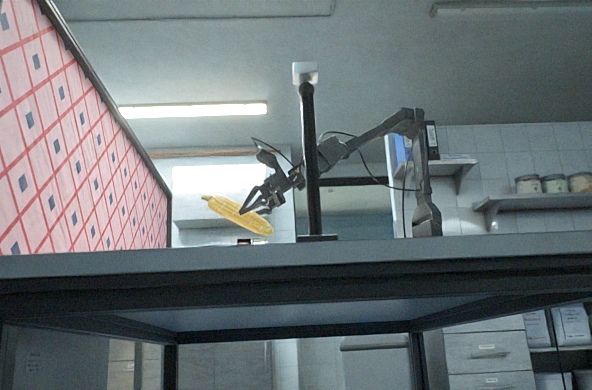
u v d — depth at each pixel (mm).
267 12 3155
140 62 3603
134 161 1734
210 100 4179
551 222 3615
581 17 3243
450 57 3748
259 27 3293
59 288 713
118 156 1550
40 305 705
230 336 2078
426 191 1336
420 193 1349
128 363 3825
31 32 998
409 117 1367
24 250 938
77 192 1207
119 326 1337
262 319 1674
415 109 1375
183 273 725
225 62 3659
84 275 718
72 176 1180
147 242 1874
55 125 1096
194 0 3016
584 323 2917
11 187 899
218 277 725
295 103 4304
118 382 3784
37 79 1017
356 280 742
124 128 1601
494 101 4455
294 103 4303
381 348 2760
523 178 3484
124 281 719
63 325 955
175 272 725
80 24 3171
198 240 4792
